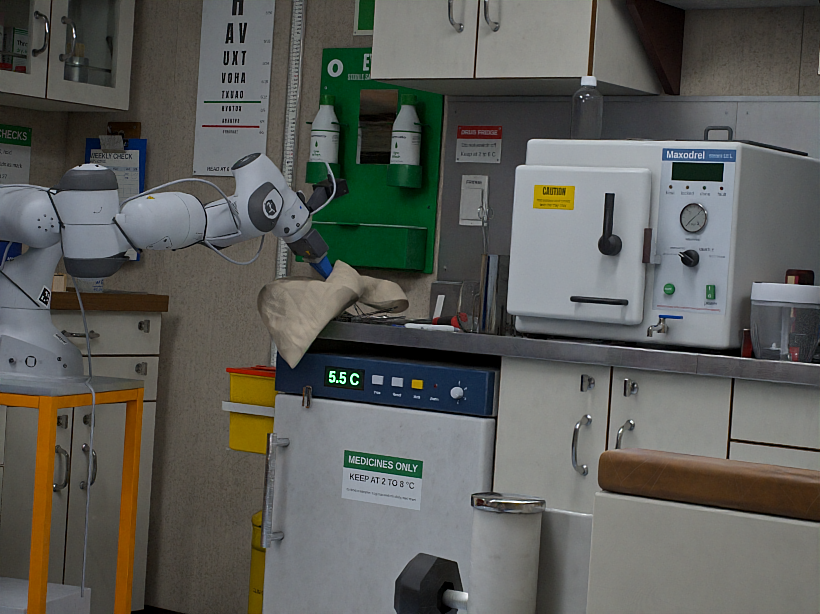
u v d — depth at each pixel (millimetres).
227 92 4776
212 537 4788
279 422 3867
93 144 5015
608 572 764
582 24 3790
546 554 818
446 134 4371
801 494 715
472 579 806
